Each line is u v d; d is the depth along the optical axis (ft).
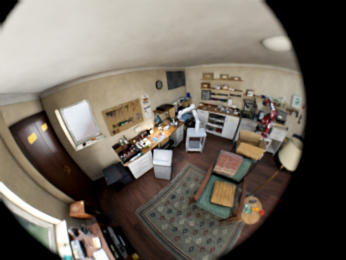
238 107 5.603
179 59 4.752
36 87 1.738
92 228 1.011
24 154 0.916
